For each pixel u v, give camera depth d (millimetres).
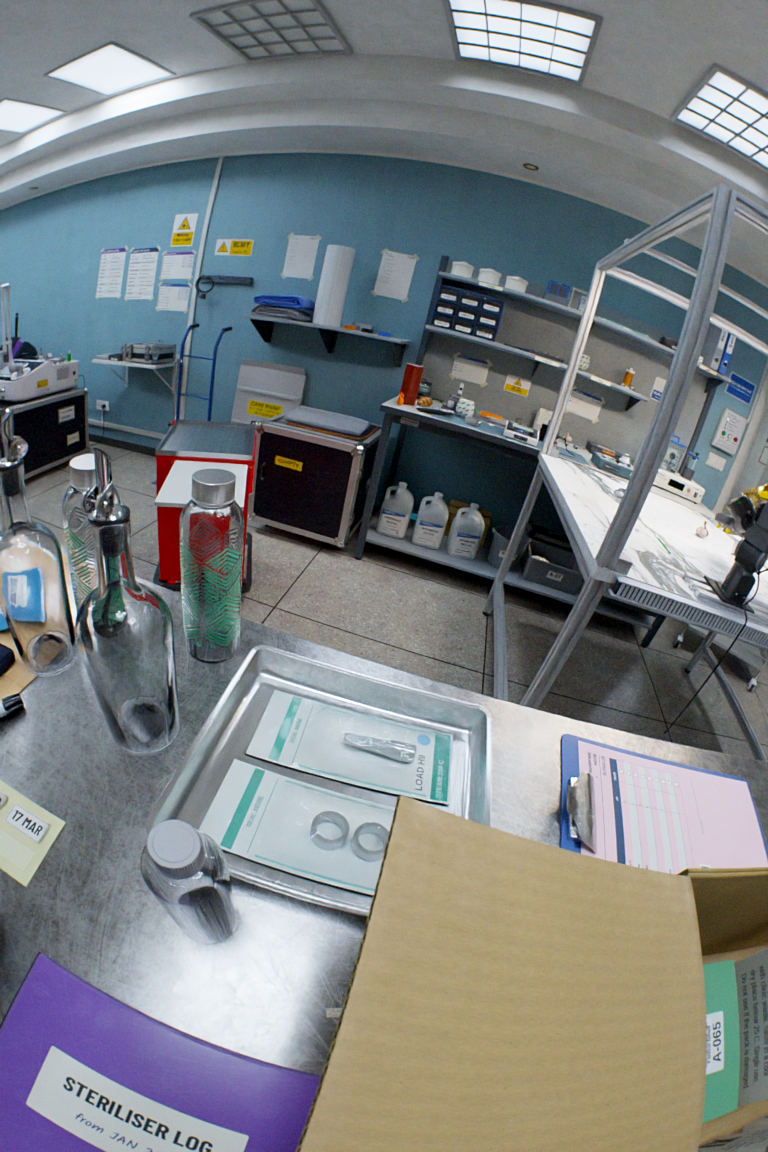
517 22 696
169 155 1948
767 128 643
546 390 2427
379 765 390
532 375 2370
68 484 2611
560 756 464
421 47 1032
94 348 2927
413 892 122
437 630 2139
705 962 233
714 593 948
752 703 2090
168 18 650
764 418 4245
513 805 399
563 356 2302
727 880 159
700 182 1253
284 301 2281
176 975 204
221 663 484
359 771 400
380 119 1513
